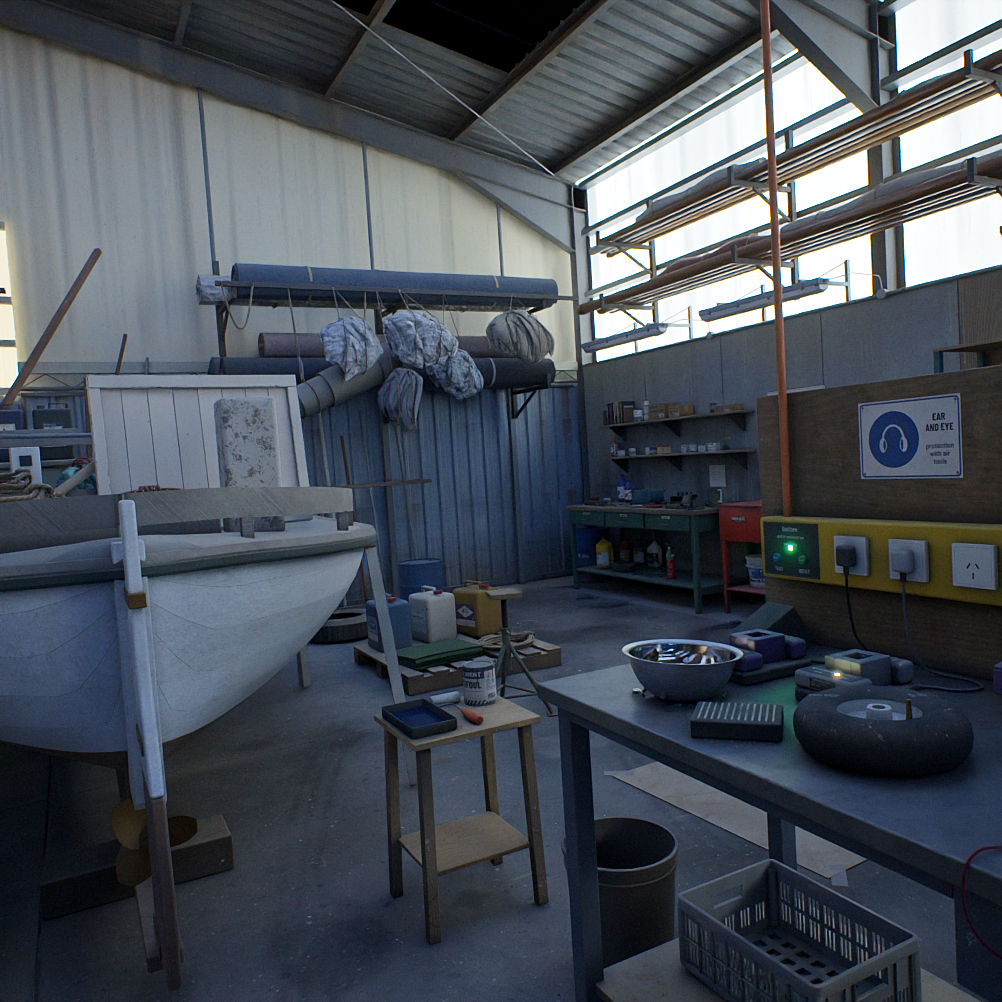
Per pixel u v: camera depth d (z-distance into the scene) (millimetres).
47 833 3355
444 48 7264
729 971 1719
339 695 5119
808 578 1938
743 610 6949
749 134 7227
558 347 9584
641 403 8511
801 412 1991
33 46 7065
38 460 3882
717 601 7428
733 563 7510
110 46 7161
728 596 6854
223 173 7804
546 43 6970
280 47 7527
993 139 5234
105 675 2172
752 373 7114
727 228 7561
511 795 3426
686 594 7885
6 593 2098
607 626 6655
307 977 2279
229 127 7821
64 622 2130
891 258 6020
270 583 2470
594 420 9291
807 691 1554
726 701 1605
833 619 1957
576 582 8585
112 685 2181
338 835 3154
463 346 8165
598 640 6176
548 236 9271
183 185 7643
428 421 8808
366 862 2923
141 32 7451
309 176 8186
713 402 7569
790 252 6315
